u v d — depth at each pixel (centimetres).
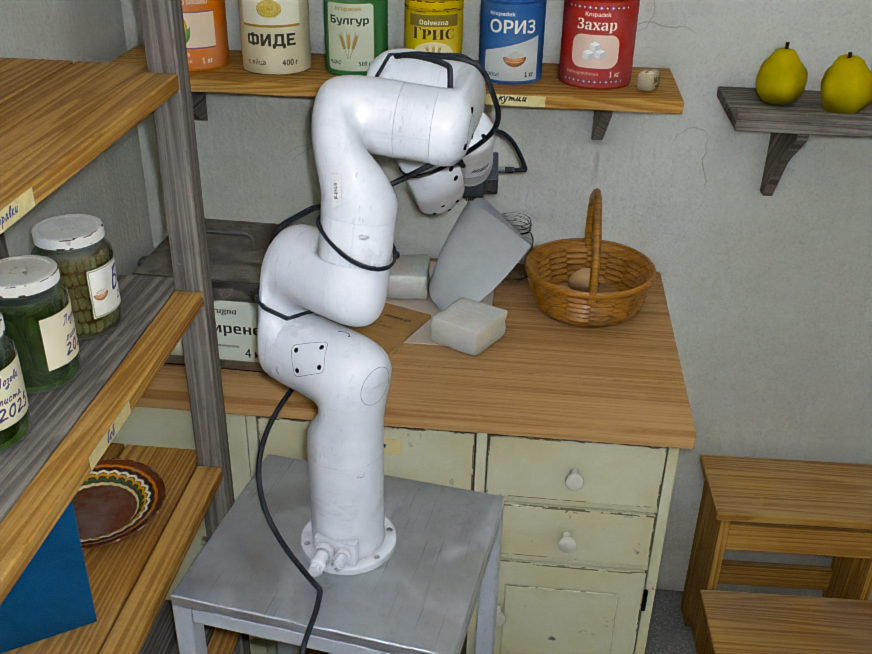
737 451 215.8
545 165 188.7
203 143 194.3
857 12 169.0
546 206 192.7
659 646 221.8
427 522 131.7
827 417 209.0
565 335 172.7
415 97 104.8
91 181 175.2
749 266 194.2
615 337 172.6
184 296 131.8
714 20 172.3
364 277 106.6
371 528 122.5
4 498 94.2
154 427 161.1
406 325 173.7
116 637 117.9
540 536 162.8
